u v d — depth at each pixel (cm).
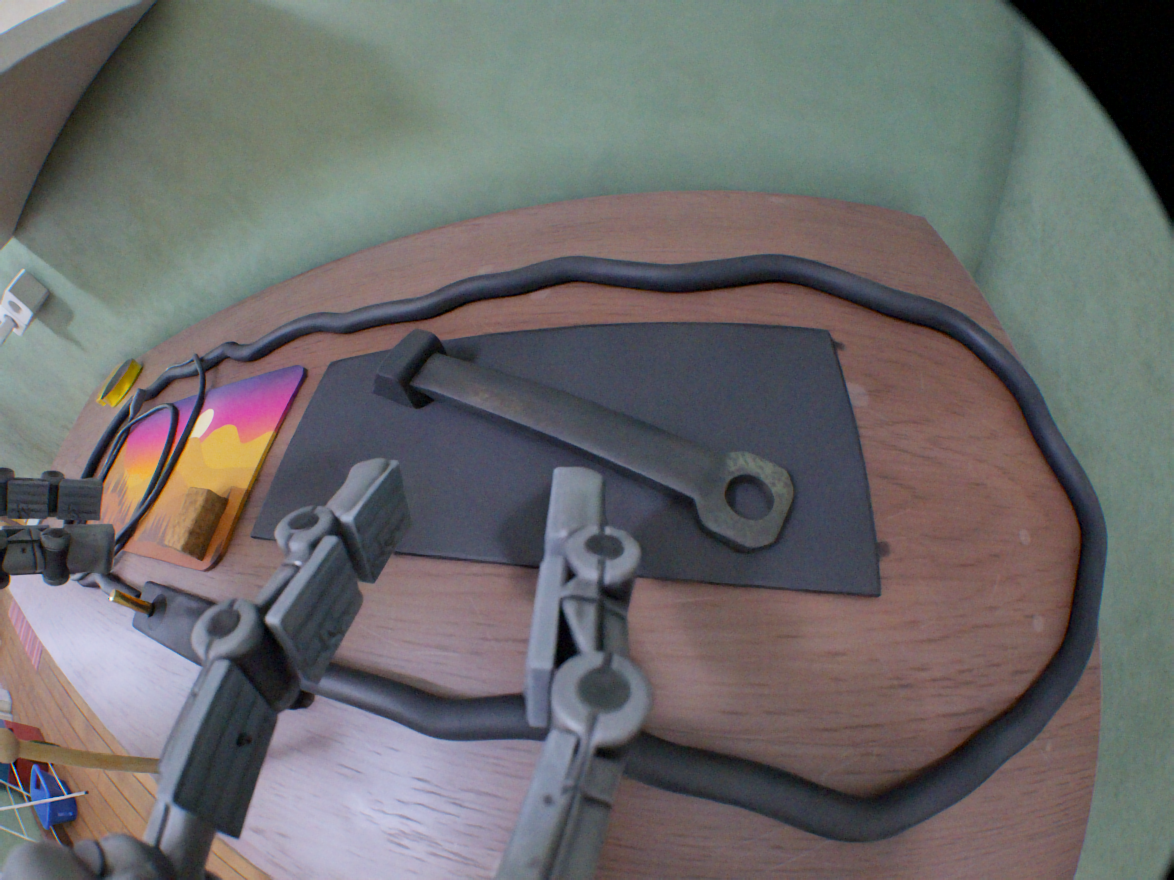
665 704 12.2
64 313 43.8
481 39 15.7
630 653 13.2
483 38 15.6
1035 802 5.3
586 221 23.7
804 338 14.9
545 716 7.6
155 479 28.4
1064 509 7.9
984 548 9.5
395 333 24.6
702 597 13.1
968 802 6.9
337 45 15.8
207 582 21.7
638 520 14.5
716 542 13.3
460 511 17.1
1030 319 12.2
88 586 27.2
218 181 26.8
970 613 9.1
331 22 13.9
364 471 11.2
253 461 23.9
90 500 18.0
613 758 6.1
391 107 21.1
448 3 13.1
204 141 22.3
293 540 9.2
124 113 16.9
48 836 119.1
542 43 15.5
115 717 20.9
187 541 21.1
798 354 14.8
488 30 15.0
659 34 13.1
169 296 41.9
